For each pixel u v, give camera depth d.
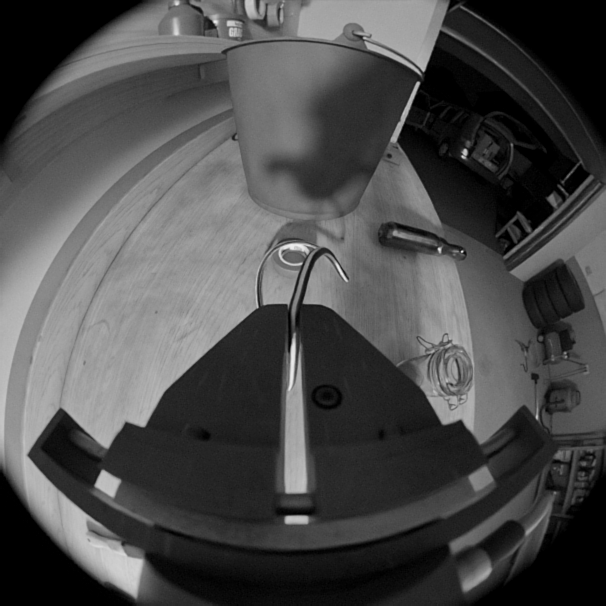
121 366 0.181
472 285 1.551
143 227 0.280
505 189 4.730
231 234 0.287
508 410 1.018
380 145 0.201
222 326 0.225
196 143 0.350
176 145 0.304
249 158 0.231
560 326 1.192
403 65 0.081
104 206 0.196
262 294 0.249
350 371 0.053
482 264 1.745
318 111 0.142
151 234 0.274
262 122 0.164
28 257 0.080
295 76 0.105
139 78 0.097
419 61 0.448
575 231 0.733
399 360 0.231
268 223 0.304
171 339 0.208
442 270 0.312
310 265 0.092
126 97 0.105
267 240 0.288
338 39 0.062
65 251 0.144
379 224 0.338
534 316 1.434
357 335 0.071
